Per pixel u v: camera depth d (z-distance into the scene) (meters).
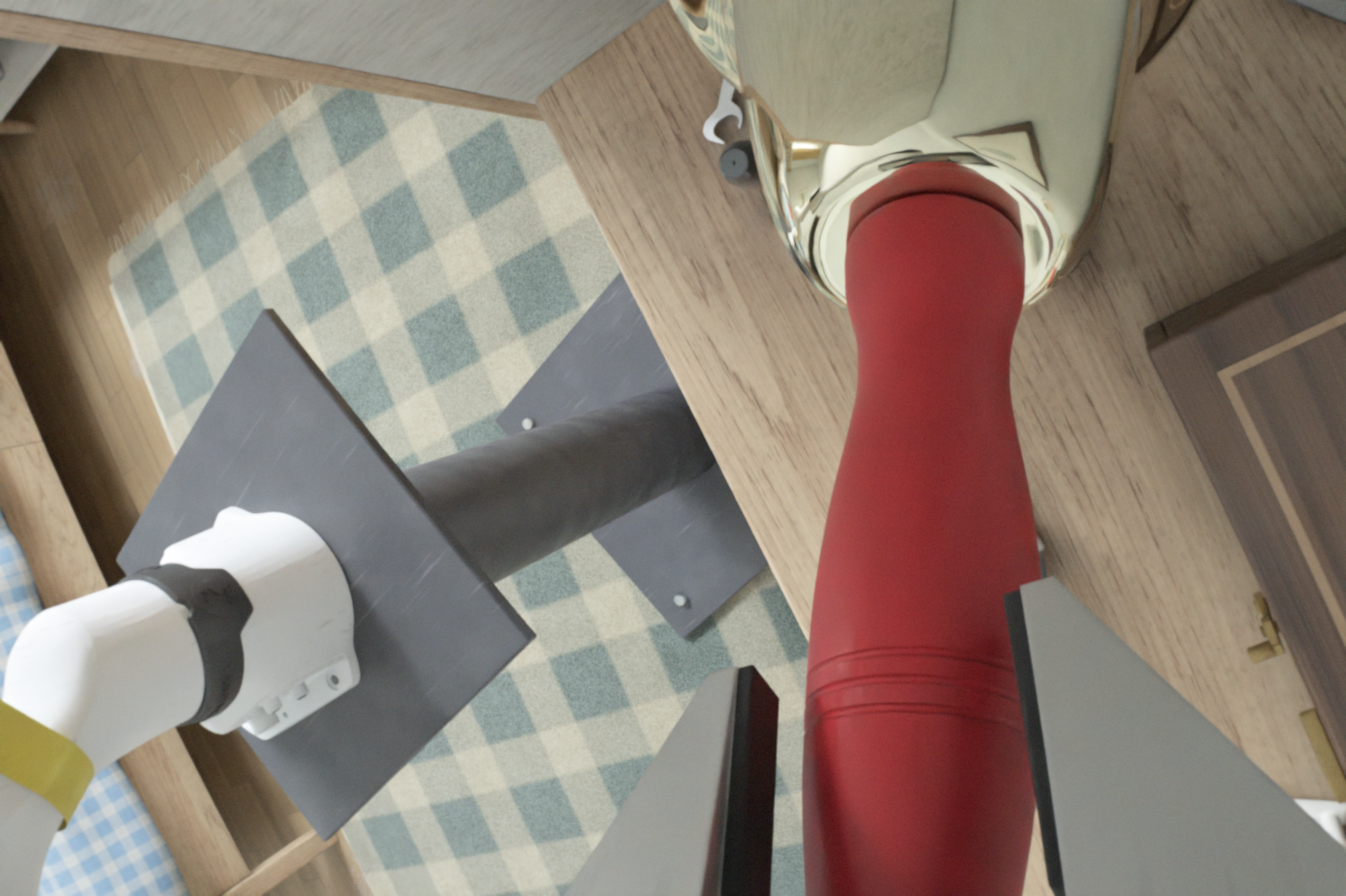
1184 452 0.475
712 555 1.545
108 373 2.097
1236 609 0.478
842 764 0.101
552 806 1.793
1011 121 0.131
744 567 1.526
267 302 1.846
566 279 1.571
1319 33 0.415
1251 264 0.446
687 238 0.562
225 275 1.881
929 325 0.129
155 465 2.084
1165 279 0.464
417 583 0.760
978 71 0.132
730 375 0.567
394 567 0.767
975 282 0.132
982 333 0.129
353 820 2.032
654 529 1.578
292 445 0.788
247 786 2.168
